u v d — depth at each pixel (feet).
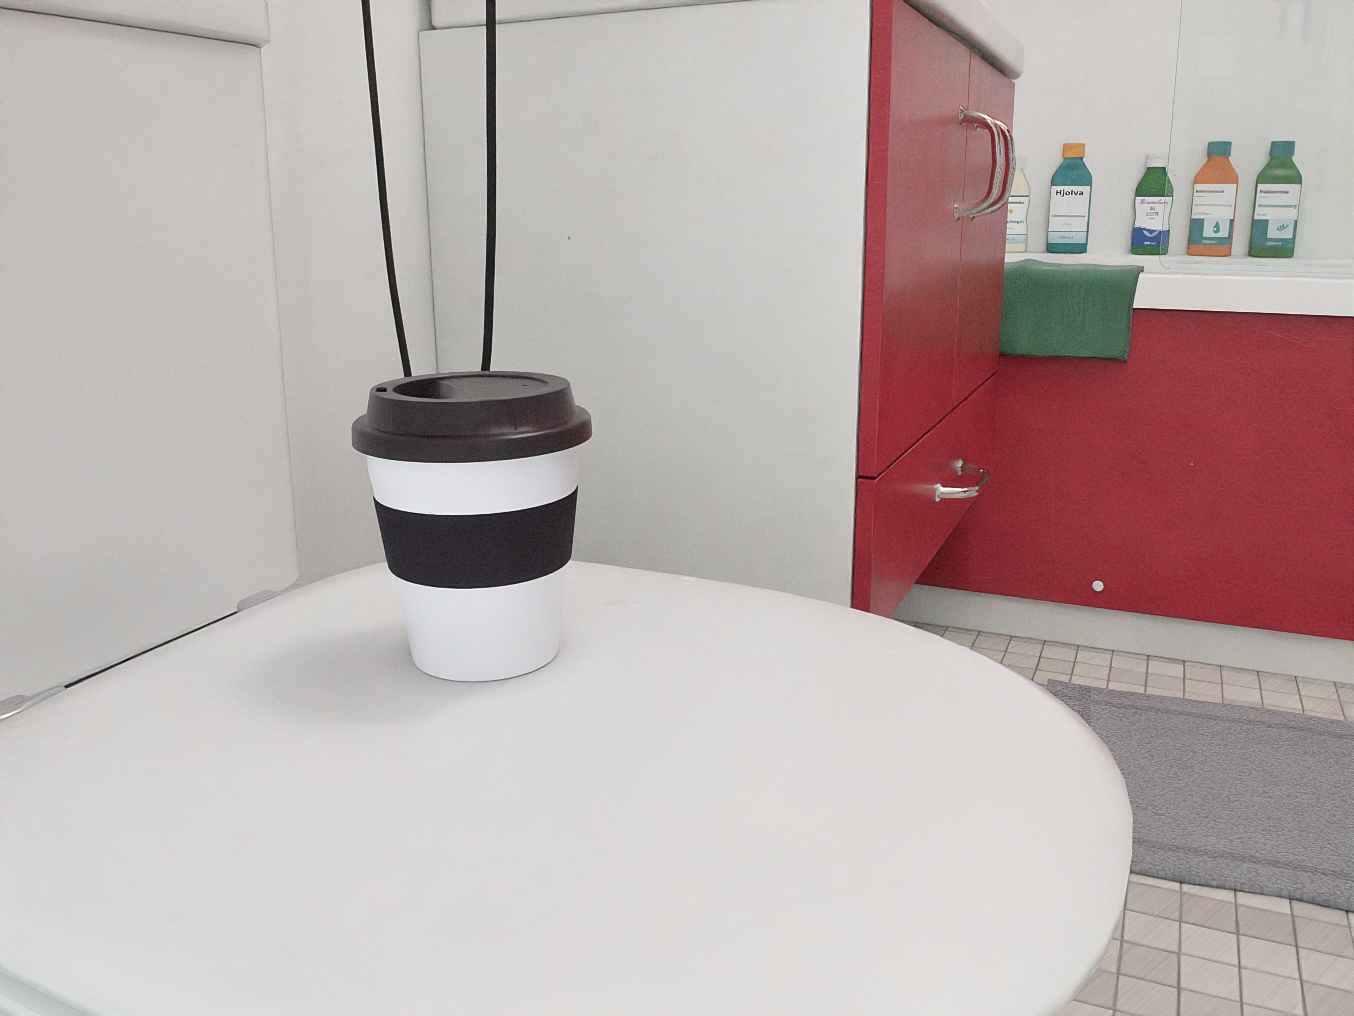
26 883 1.039
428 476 1.345
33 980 0.966
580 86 3.095
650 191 3.084
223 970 0.921
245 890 1.022
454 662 1.448
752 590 1.842
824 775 1.214
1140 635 5.268
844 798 1.167
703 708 1.376
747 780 1.202
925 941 0.950
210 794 1.182
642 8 2.949
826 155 2.852
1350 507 4.650
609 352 3.263
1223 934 3.228
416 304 3.415
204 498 2.025
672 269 3.113
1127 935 3.236
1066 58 6.696
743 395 3.116
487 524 1.368
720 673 1.479
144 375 1.871
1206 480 4.874
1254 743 4.349
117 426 1.833
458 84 3.258
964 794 1.179
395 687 1.443
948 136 3.461
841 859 1.060
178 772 1.228
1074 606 5.371
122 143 1.774
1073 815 1.149
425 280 3.443
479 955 0.934
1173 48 6.435
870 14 2.731
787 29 2.814
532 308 3.338
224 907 0.999
